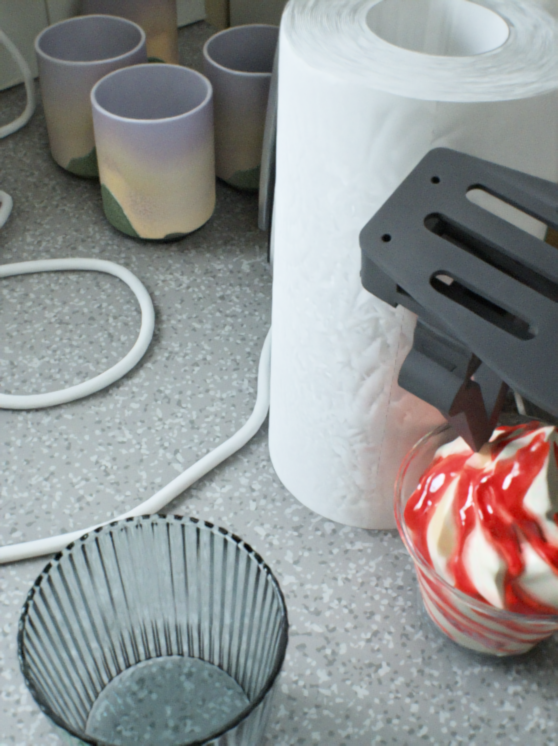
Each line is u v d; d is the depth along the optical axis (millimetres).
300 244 334
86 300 533
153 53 663
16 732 354
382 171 289
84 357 501
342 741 354
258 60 604
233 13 797
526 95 270
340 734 356
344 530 425
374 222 256
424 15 324
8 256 561
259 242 574
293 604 397
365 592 402
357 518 421
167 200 540
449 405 277
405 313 328
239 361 500
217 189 613
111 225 584
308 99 292
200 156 533
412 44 332
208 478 445
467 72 279
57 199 603
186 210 551
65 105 571
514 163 287
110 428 466
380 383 355
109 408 475
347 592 402
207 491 439
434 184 260
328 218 314
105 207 565
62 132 588
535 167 294
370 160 288
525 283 262
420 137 277
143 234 557
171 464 450
